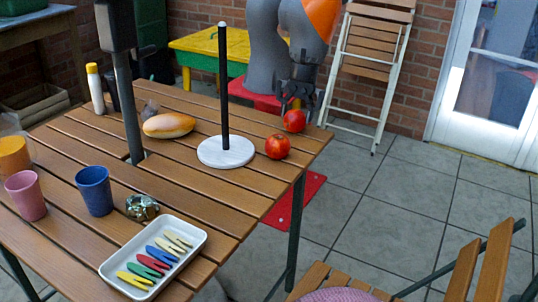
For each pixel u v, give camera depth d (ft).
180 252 2.320
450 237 5.793
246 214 2.707
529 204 6.472
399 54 7.077
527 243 5.646
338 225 6.011
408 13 6.837
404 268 5.277
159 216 2.484
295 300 3.079
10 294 4.621
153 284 2.131
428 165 7.472
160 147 3.364
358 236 5.809
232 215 2.660
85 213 2.617
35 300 3.863
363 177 7.091
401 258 5.435
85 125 3.679
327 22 3.019
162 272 2.164
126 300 2.038
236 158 3.163
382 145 8.058
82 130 3.592
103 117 3.819
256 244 5.635
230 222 2.601
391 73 7.142
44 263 2.214
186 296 2.085
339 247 5.614
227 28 9.050
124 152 3.284
